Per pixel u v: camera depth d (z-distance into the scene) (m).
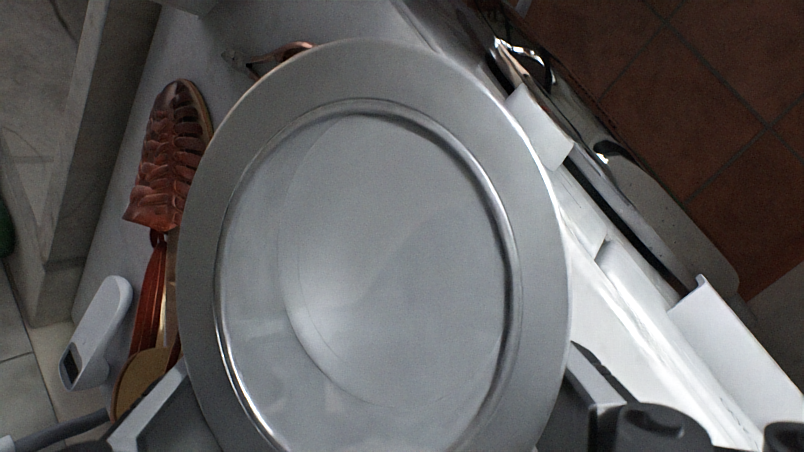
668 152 0.871
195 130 0.339
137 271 0.449
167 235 0.389
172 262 0.385
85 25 0.398
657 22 0.861
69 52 0.708
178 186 0.330
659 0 0.855
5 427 0.494
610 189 0.361
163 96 0.344
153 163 0.337
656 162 0.884
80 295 0.538
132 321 0.467
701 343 0.248
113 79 0.418
